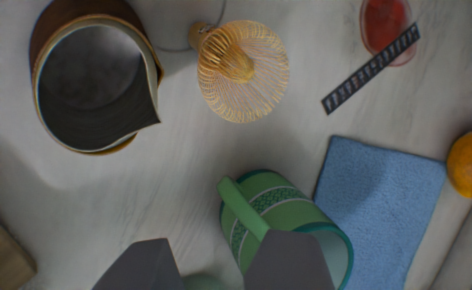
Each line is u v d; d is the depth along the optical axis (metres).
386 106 0.489
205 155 0.428
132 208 0.419
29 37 0.335
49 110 0.314
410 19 0.462
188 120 0.410
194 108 0.408
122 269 0.146
